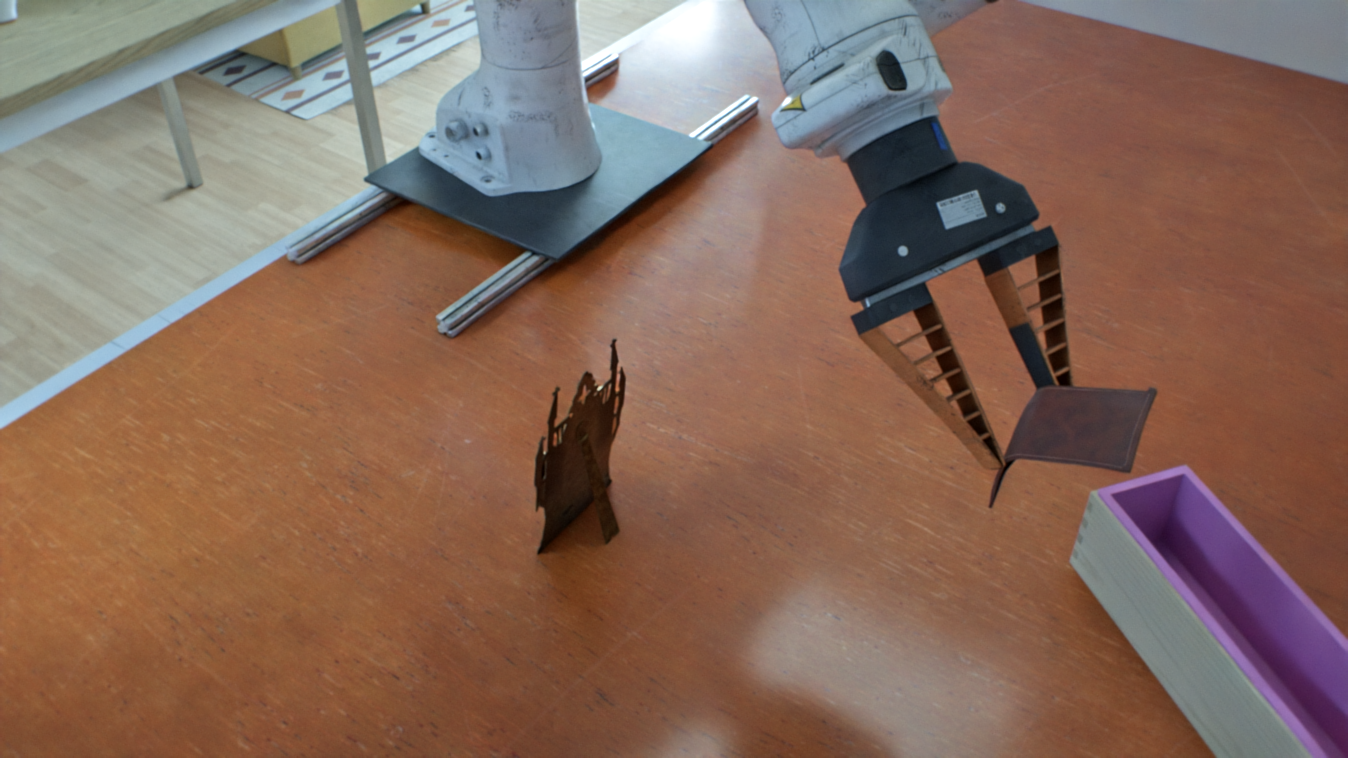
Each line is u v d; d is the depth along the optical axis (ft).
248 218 9.053
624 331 3.891
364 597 3.044
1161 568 2.744
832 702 2.796
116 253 8.702
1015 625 2.965
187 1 6.185
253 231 8.912
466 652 2.911
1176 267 4.156
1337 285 4.070
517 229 4.202
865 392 3.651
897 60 2.090
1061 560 3.127
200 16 6.046
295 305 4.011
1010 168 4.680
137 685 2.834
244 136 10.048
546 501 3.033
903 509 3.273
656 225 4.375
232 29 6.421
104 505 3.295
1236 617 2.899
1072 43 5.567
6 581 3.082
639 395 3.646
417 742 2.717
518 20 4.021
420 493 3.330
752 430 3.523
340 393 3.660
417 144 9.910
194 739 2.720
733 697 2.809
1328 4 5.126
